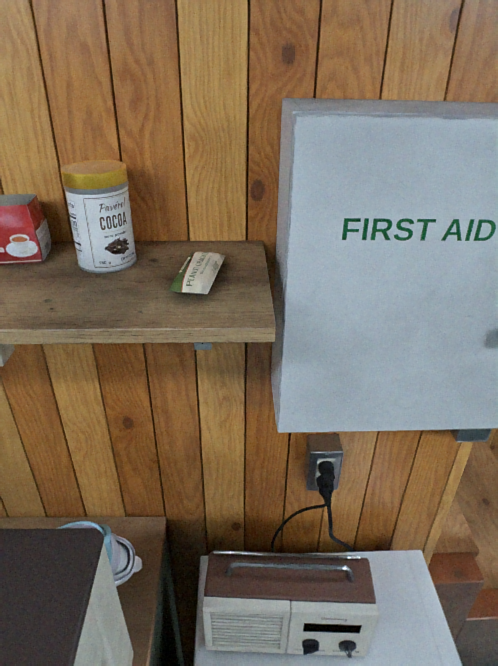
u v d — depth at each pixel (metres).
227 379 0.883
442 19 0.592
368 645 0.855
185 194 0.704
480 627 1.404
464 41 0.606
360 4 0.582
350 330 0.656
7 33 0.587
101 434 0.947
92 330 0.517
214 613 0.819
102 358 0.851
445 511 1.104
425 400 0.726
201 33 0.595
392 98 0.641
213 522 1.099
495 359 0.689
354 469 1.019
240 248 0.711
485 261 0.607
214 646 0.880
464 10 0.588
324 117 0.512
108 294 0.584
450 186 0.555
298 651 0.875
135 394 0.896
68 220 0.720
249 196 0.707
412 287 0.624
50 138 0.655
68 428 0.936
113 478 1.014
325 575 0.857
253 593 0.828
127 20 0.585
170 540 1.131
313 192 0.555
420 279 0.618
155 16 0.583
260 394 0.904
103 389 0.888
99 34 0.592
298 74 0.623
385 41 0.605
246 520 1.099
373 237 0.585
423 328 0.658
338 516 1.101
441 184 0.554
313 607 0.807
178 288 0.569
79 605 0.558
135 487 1.031
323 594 0.827
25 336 0.518
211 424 0.940
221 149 0.670
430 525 1.131
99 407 0.910
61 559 0.607
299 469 1.014
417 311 0.643
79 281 0.614
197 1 0.576
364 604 0.812
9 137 0.653
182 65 0.613
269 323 0.530
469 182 0.553
